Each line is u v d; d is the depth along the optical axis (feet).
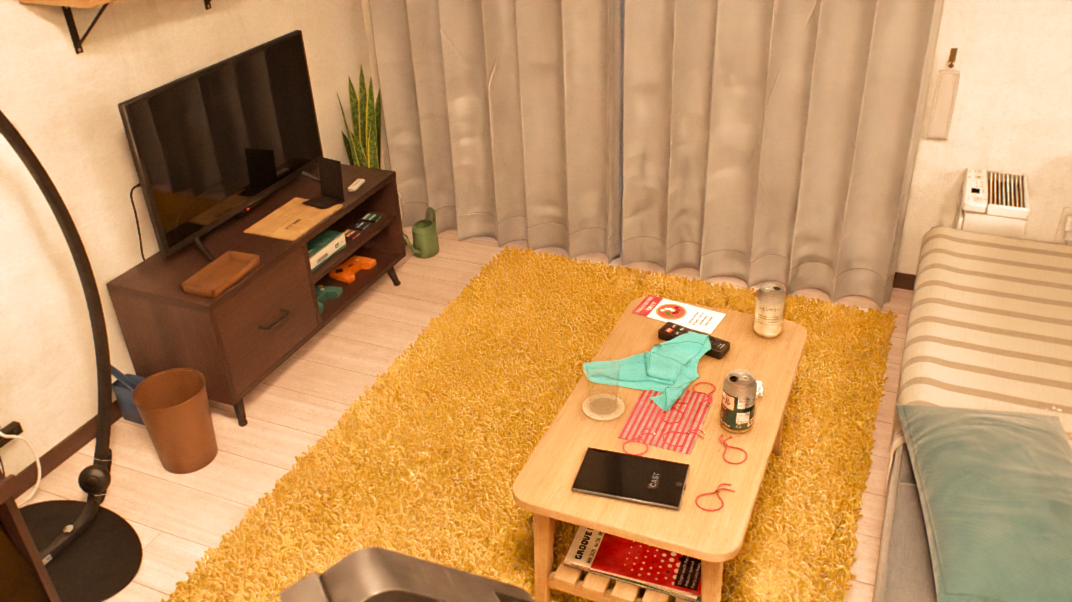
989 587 4.567
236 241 8.570
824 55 8.651
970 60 8.616
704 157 9.760
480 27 10.039
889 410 8.174
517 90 10.332
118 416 8.510
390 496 7.354
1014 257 7.829
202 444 7.772
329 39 10.514
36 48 7.123
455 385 8.684
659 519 5.371
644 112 9.770
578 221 10.678
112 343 8.332
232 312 7.858
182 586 6.628
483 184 11.068
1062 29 8.191
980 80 8.666
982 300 7.250
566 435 6.073
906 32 8.399
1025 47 8.379
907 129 8.676
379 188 9.656
